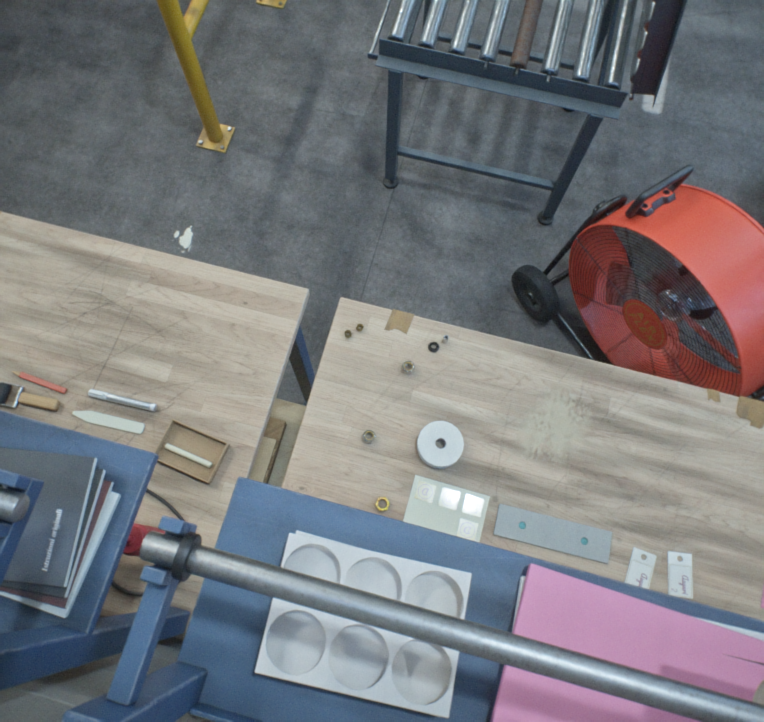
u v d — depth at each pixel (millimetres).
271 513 831
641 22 1790
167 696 621
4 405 1347
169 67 2737
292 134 2637
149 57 2752
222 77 2722
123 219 2513
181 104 2679
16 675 643
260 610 795
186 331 1416
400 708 763
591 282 2221
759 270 1647
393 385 1381
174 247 2477
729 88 2721
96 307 1432
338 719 759
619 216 1844
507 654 535
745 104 2696
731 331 1626
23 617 791
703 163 2607
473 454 1337
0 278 1452
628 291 2116
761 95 2711
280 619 764
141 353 1400
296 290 1448
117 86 2705
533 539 1282
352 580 778
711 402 1374
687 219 1717
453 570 757
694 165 2604
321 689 768
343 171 2585
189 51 2169
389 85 2039
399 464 1330
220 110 2671
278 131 2641
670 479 1324
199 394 1373
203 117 2471
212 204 2536
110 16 2818
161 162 2593
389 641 733
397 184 2560
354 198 2548
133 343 1407
